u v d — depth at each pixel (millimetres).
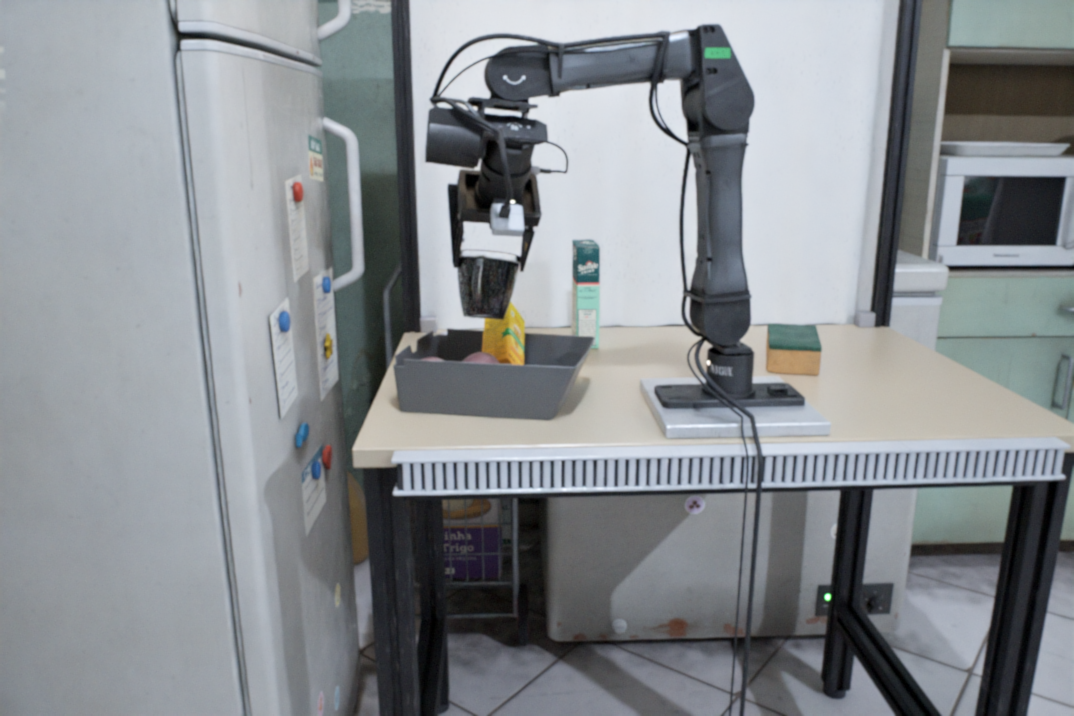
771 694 1810
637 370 1328
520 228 994
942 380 1273
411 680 1104
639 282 1598
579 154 1542
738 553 1872
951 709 1755
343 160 2295
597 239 1578
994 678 1169
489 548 1967
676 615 1907
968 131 2321
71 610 1144
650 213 1566
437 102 978
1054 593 2191
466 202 1057
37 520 1108
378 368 2450
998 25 1872
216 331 1051
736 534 1860
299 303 1307
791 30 1502
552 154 1530
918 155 2029
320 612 1421
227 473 1100
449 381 1107
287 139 1243
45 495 1099
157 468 1095
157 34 959
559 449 1012
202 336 1066
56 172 994
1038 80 2292
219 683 1181
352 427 2493
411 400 1126
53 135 983
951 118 2310
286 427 1229
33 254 1018
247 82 1068
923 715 1405
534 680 1860
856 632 1642
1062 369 2092
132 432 1081
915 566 2336
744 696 1046
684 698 1799
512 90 964
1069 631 2023
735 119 995
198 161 997
